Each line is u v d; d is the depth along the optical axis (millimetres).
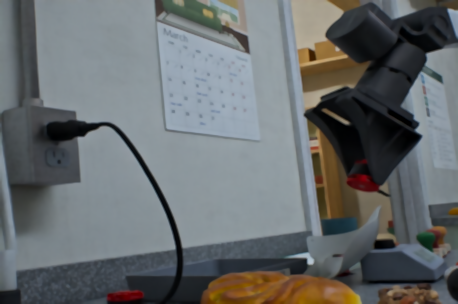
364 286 709
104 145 833
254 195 1150
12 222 487
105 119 843
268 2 1354
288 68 1366
